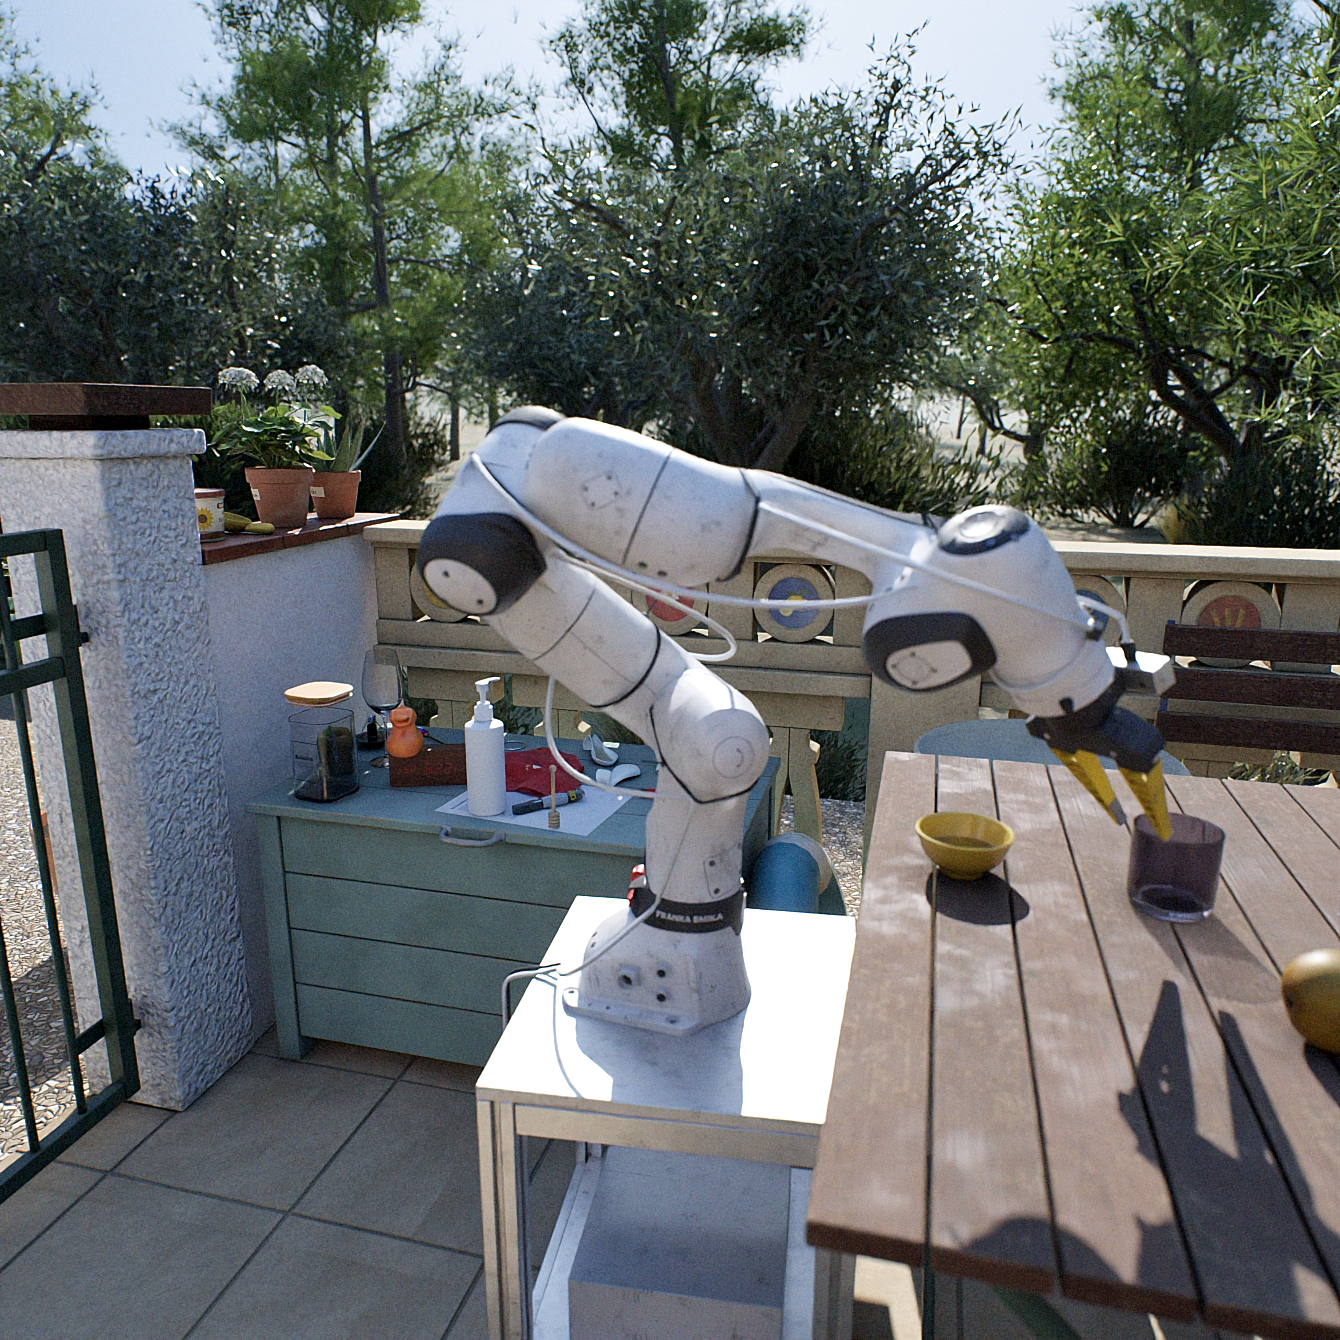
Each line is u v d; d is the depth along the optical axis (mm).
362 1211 1579
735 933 1151
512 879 1734
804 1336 1198
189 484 1715
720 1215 1248
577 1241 1335
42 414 1494
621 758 2054
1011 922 1011
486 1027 1821
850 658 2031
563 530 865
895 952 922
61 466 1545
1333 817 1236
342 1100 1834
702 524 831
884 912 996
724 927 1129
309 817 1788
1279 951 926
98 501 1543
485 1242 1074
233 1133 1749
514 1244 1068
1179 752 1930
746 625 2083
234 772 1894
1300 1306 557
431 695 2316
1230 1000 848
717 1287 1145
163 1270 1470
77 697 1567
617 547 850
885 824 1210
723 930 1135
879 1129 694
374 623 2338
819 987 1208
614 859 1675
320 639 2136
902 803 1276
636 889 1166
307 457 2096
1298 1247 597
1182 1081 745
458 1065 1934
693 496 831
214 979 1858
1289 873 1097
